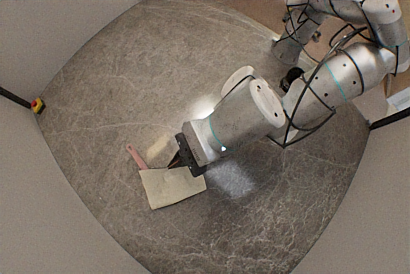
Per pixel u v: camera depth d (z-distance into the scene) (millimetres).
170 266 581
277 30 1690
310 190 629
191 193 600
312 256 534
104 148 667
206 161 341
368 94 1553
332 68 255
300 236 594
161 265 581
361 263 293
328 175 639
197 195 634
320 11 327
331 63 257
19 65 478
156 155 661
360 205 480
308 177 639
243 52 746
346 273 319
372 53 184
